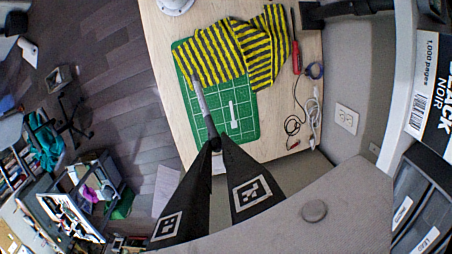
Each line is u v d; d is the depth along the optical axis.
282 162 0.612
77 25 0.871
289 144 0.578
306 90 0.503
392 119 0.090
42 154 0.701
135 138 1.317
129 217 1.739
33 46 0.747
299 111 0.530
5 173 0.638
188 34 0.413
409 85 0.066
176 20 0.395
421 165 0.070
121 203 1.323
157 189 1.554
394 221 0.096
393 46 0.190
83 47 0.957
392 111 0.089
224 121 0.518
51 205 0.722
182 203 0.069
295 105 0.521
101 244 1.898
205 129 0.523
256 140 0.558
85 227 0.808
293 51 0.432
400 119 0.081
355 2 0.206
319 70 0.479
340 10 0.264
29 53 0.800
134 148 1.354
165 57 0.431
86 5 0.825
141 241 1.985
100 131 1.259
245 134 0.542
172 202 0.074
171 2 0.313
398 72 0.075
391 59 0.205
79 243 1.664
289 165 0.586
